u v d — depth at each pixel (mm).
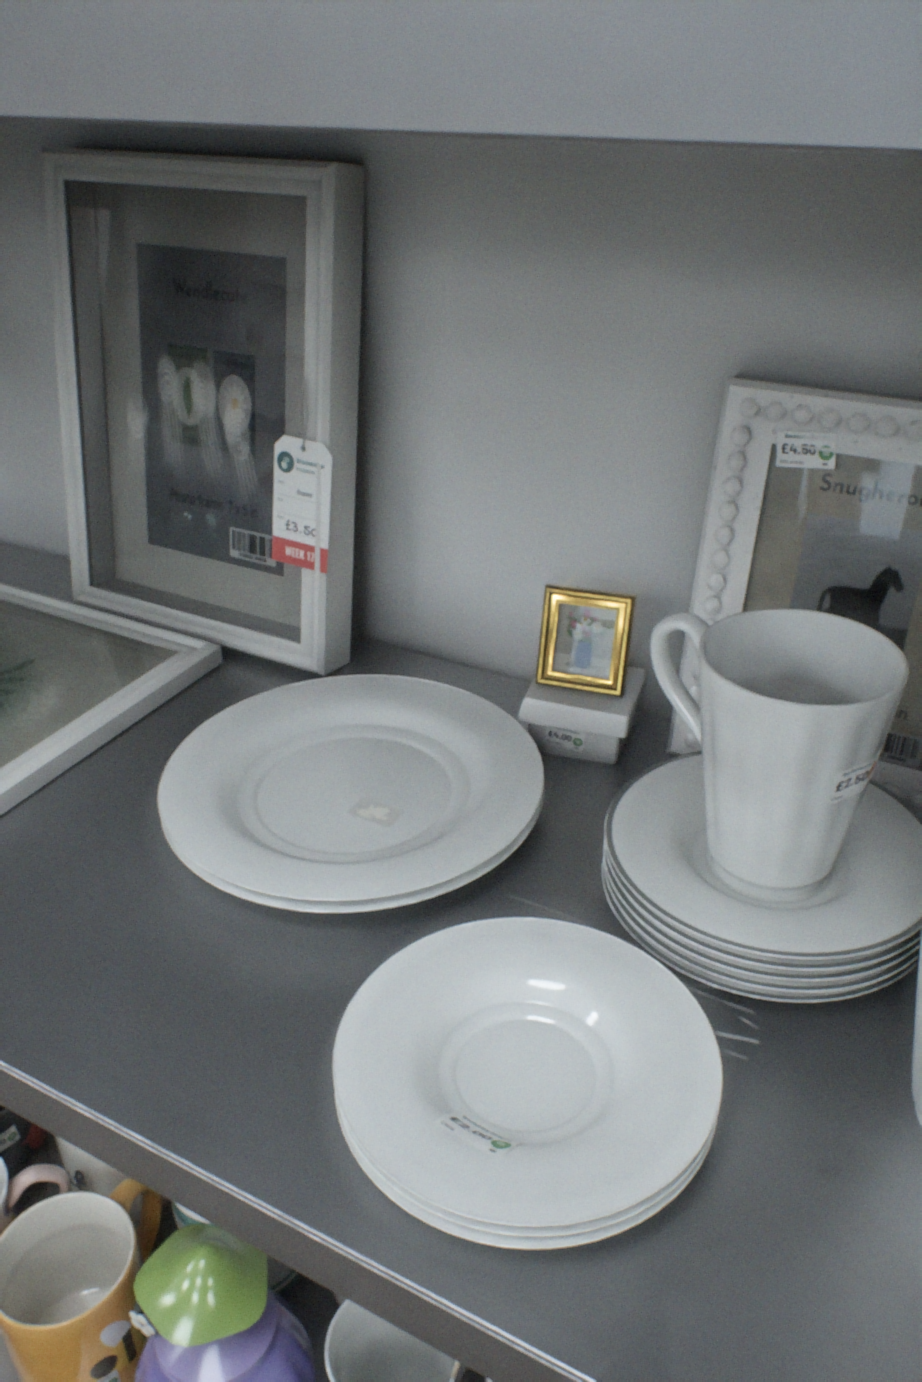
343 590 663
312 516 631
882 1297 349
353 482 644
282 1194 383
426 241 584
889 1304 347
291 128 191
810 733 404
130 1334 676
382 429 652
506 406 606
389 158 573
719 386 544
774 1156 392
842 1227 369
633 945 480
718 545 546
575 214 540
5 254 734
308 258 583
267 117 192
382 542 691
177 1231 635
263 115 192
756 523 536
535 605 657
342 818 538
